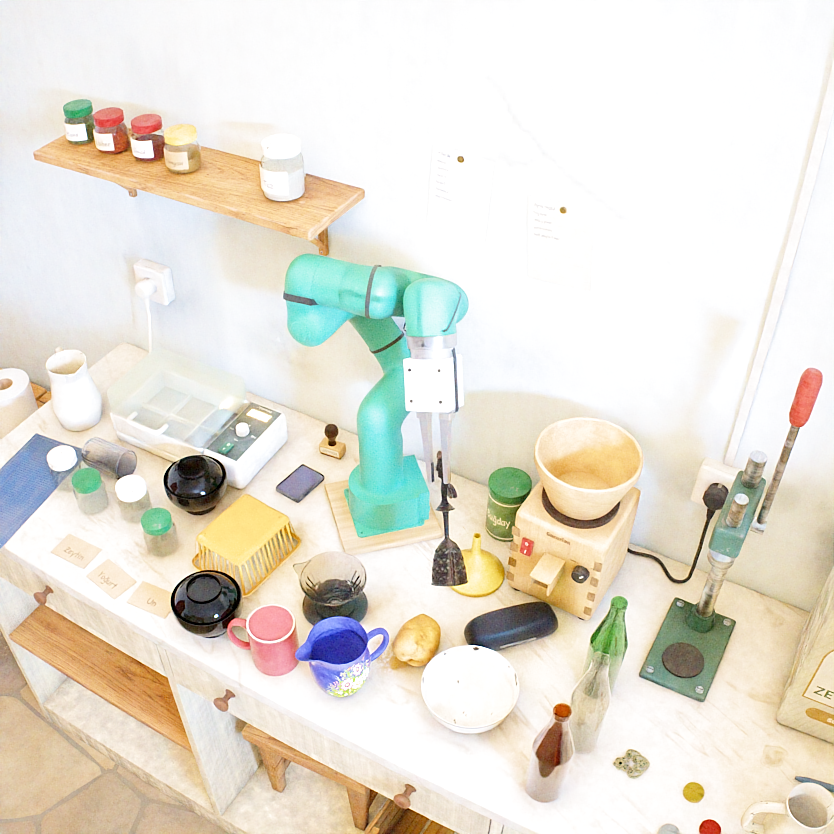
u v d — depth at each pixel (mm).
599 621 1672
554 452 1608
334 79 1535
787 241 1308
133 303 2173
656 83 1277
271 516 1734
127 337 2266
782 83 1188
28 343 2523
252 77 1613
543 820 1386
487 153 1481
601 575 1583
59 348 1996
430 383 1480
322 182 1652
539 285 1583
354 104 1546
